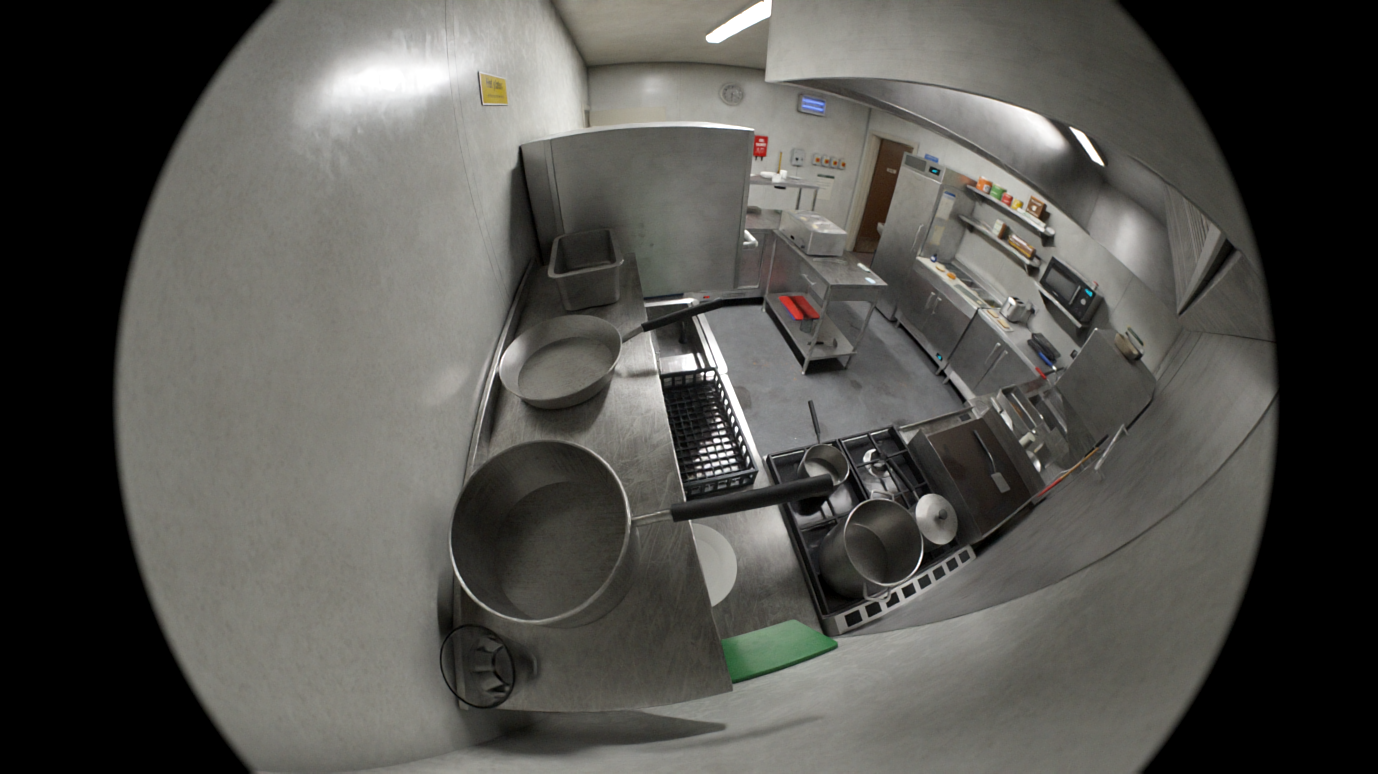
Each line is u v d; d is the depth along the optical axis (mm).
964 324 2288
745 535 978
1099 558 126
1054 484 570
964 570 693
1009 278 2129
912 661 248
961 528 885
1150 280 519
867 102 540
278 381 102
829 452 1078
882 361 2903
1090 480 441
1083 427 699
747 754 164
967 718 86
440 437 335
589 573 335
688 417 1268
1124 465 260
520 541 352
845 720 175
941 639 266
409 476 259
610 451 455
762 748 169
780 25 382
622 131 661
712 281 1091
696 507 286
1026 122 517
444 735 139
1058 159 606
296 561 89
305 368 130
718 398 1352
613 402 514
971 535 835
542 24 601
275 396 98
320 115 72
